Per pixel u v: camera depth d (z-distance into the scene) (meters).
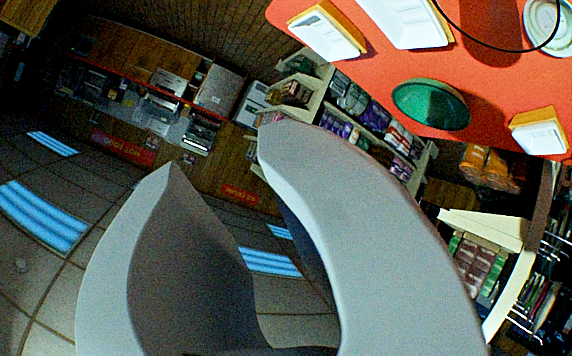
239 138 4.179
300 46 1.916
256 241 3.022
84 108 2.774
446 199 3.408
